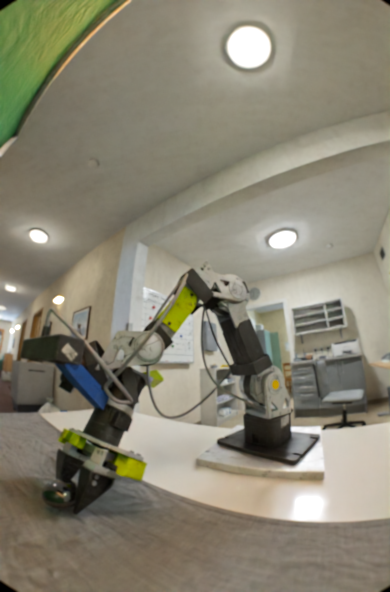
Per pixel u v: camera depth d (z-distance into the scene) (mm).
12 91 216
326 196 1812
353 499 123
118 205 1949
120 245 2208
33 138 1031
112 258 2232
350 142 951
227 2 382
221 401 2813
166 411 2166
